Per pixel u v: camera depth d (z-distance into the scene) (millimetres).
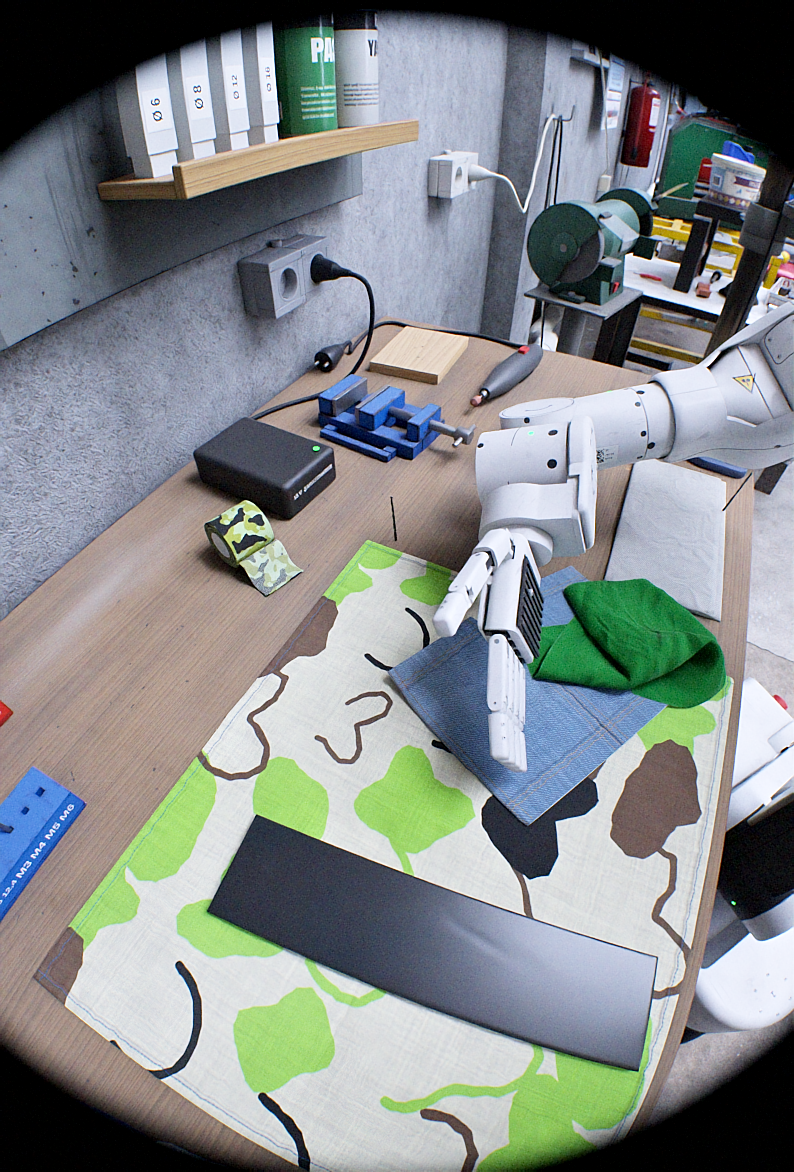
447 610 287
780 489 2055
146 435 615
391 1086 277
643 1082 269
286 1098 271
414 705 443
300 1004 307
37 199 359
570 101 1549
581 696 447
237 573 552
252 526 531
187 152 408
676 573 543
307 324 815
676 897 344
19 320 395
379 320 987
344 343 863
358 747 423
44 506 525
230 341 680
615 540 574
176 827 380
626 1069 270
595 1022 289
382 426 700
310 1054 288
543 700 445
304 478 590
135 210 444
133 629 504
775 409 449
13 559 512
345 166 681
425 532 592
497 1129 258
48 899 343
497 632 369
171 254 503
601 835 375
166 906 344
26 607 523
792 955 695
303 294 697
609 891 348
